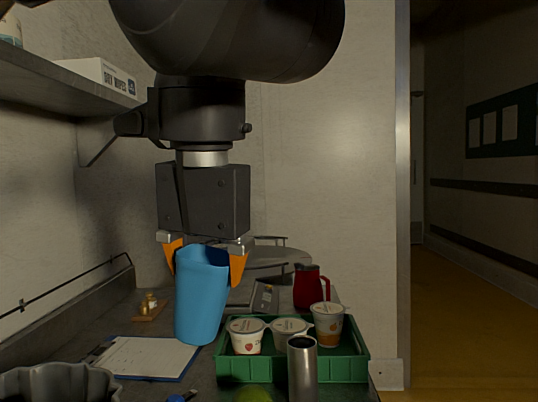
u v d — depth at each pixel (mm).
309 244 1927
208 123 317
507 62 3234
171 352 759
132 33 203
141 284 1427
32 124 843
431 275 3894
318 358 631
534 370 2074
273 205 1920
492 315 2829
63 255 941
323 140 1866
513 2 3121
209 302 378
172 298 1099
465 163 4057
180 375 673
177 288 385
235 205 343
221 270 369
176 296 388
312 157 1879
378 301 1929
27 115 827
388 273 1910
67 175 971
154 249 1578
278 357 636
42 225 865
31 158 836
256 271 1352
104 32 1201
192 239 1973
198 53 199
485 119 3600
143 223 1469
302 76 292
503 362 2169
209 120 317
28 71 562
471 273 3904
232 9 184
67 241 960
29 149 830
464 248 4152
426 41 5028
